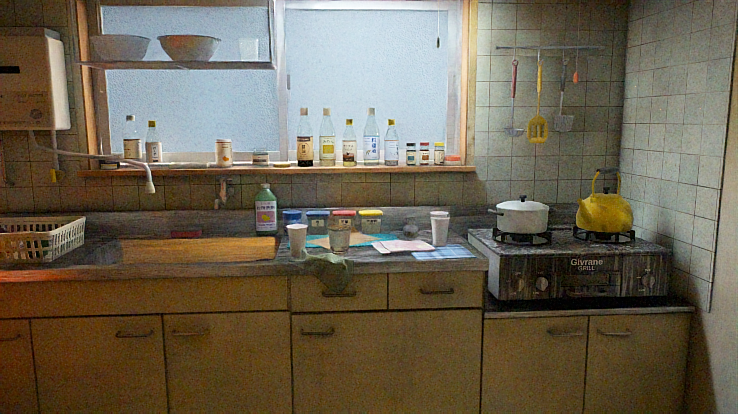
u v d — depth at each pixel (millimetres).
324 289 1798
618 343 1904
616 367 1918
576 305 1903
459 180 2318
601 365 1913
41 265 1771
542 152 2325
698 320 1879
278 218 2262
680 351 1926
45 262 1803
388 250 1933
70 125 2163
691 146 1890
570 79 2285
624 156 2311
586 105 2307
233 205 2266
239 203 2266
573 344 1892
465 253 1892
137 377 1799
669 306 1888
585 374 1918
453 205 2335
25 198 2202
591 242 2021
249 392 1835
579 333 1853
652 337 1910
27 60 2000
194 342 1794
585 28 2257
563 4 2235
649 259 1905
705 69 1814
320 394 1854
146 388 1807
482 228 2350
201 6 2238
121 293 1754
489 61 2250
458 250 1937
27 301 1736
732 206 1713
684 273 1938
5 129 2036
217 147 2242
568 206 2362
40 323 1748
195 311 1780
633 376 1928
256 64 1967
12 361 1761
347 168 2245
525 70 2266
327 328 1820
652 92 2108
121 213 2213
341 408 1867
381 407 1877
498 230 2098
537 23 2240
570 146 2330
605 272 1898
